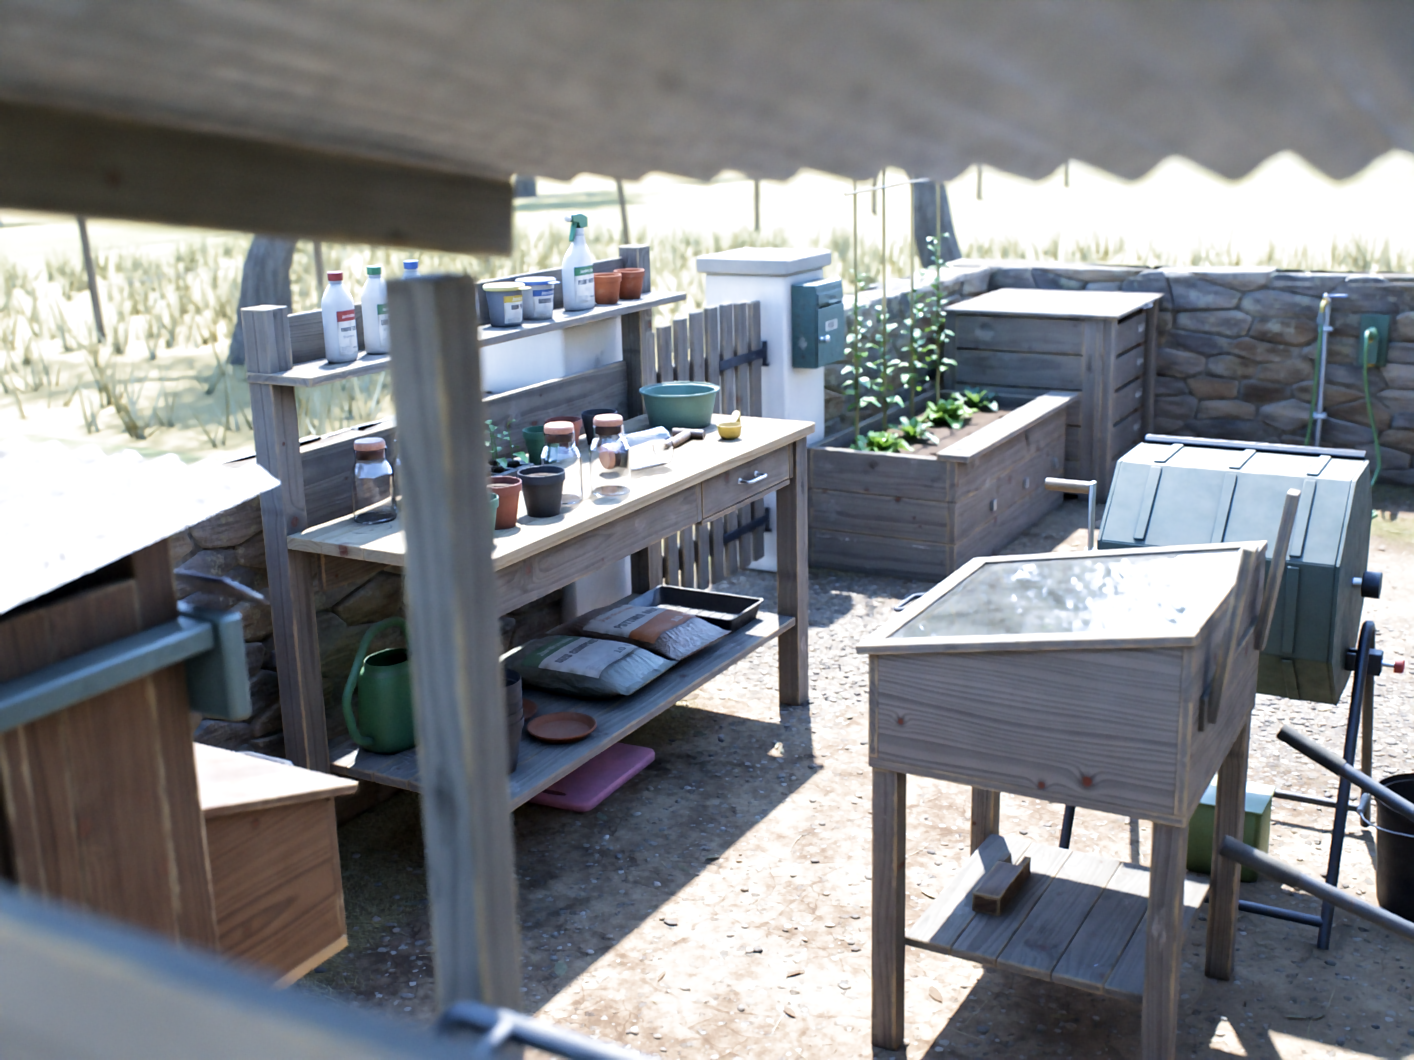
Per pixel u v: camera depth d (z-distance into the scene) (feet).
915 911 11.522
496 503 10.943
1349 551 10.758
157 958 2.198
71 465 6.887
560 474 11.647
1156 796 8.537
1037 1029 10.010
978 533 19.773
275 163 3.813
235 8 2.265
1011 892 10.153
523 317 13.611
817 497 19.858
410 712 12.242
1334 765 9.877
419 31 2.286
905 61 2.504
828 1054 9.812
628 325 15.425
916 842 12.588
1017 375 23.065
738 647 14.423
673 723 15.169
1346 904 8.432
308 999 2.086
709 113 3.046
